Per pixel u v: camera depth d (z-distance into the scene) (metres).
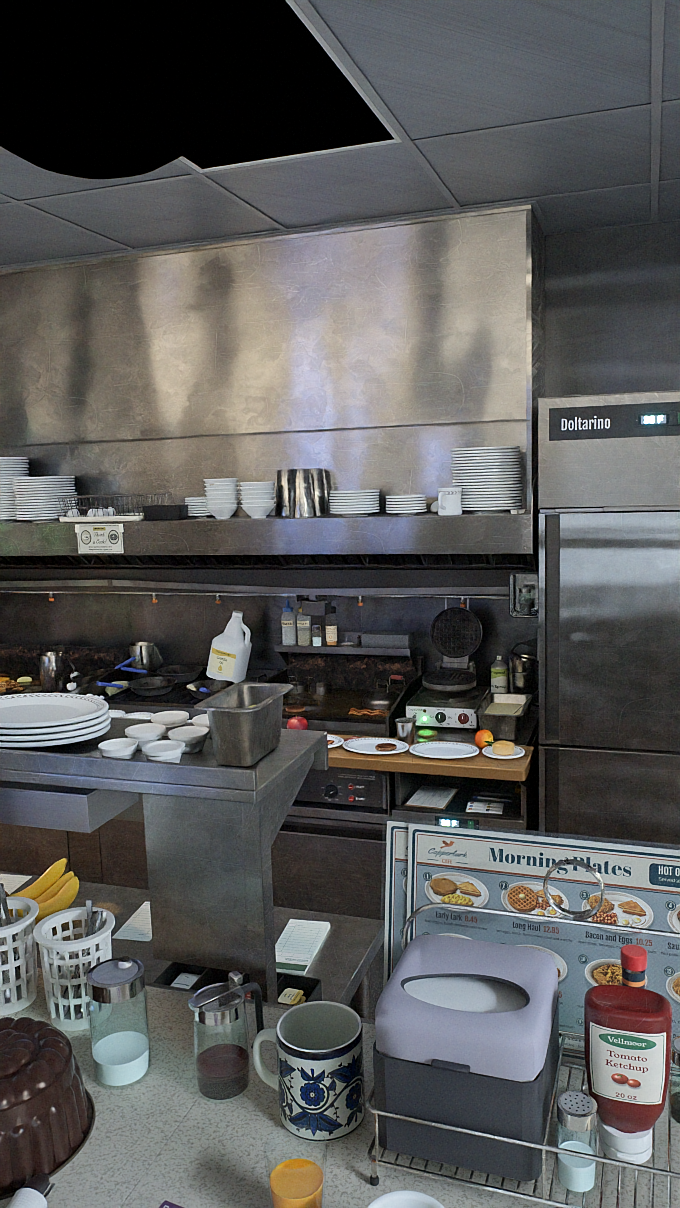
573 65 2.031
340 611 4.004
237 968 1.406
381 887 3.414
